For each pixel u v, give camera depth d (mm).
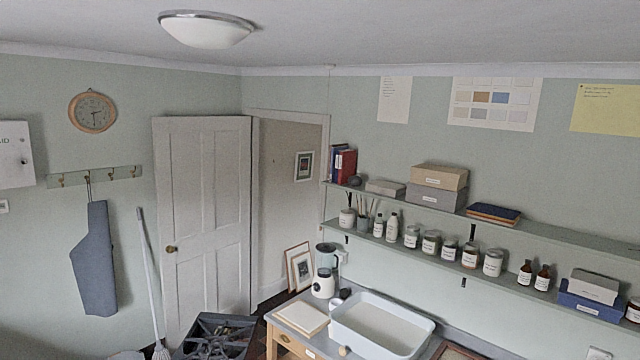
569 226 1577
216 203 2837
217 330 2598
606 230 1488
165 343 2839
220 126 2716
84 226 2210
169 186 2478
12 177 1777
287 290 3906
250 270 3336
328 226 2281
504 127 1695
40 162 1964
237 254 3122
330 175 2213
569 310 1454
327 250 2312
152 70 2357
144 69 2315
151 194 2521
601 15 734
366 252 2356
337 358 1839
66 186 2075
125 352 2505
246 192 3054
